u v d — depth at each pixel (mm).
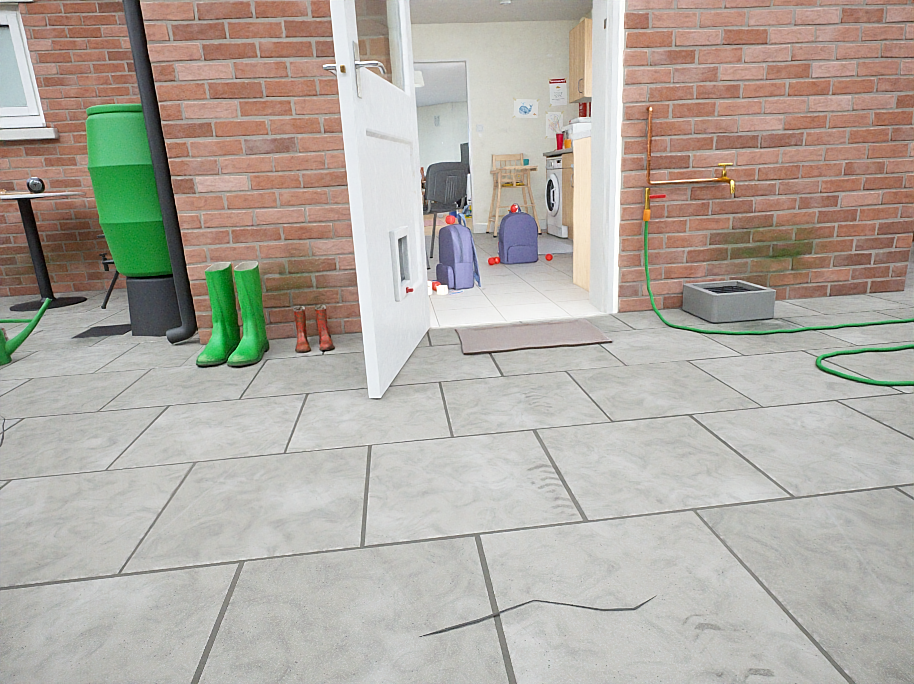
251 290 2398
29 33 3874
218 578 1066
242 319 2443
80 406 1971
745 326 2530
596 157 2852
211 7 2320
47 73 3947
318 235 2601
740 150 2730
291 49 2394
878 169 2834
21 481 1468
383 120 1967
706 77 2622
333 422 1733
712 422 1605
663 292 2870
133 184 2657
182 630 944
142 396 2035
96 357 2560
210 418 1812
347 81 1630
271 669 857
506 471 1397
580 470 1382
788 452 1418
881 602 926
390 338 2022
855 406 1660
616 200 2731
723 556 1053
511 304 3186
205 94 2401
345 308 2703
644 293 2859
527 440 1555
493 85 6848
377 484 1365
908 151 2830
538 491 1302
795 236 2875
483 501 1272
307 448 1569
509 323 2781
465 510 1241
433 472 1408
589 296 3122
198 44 2349
